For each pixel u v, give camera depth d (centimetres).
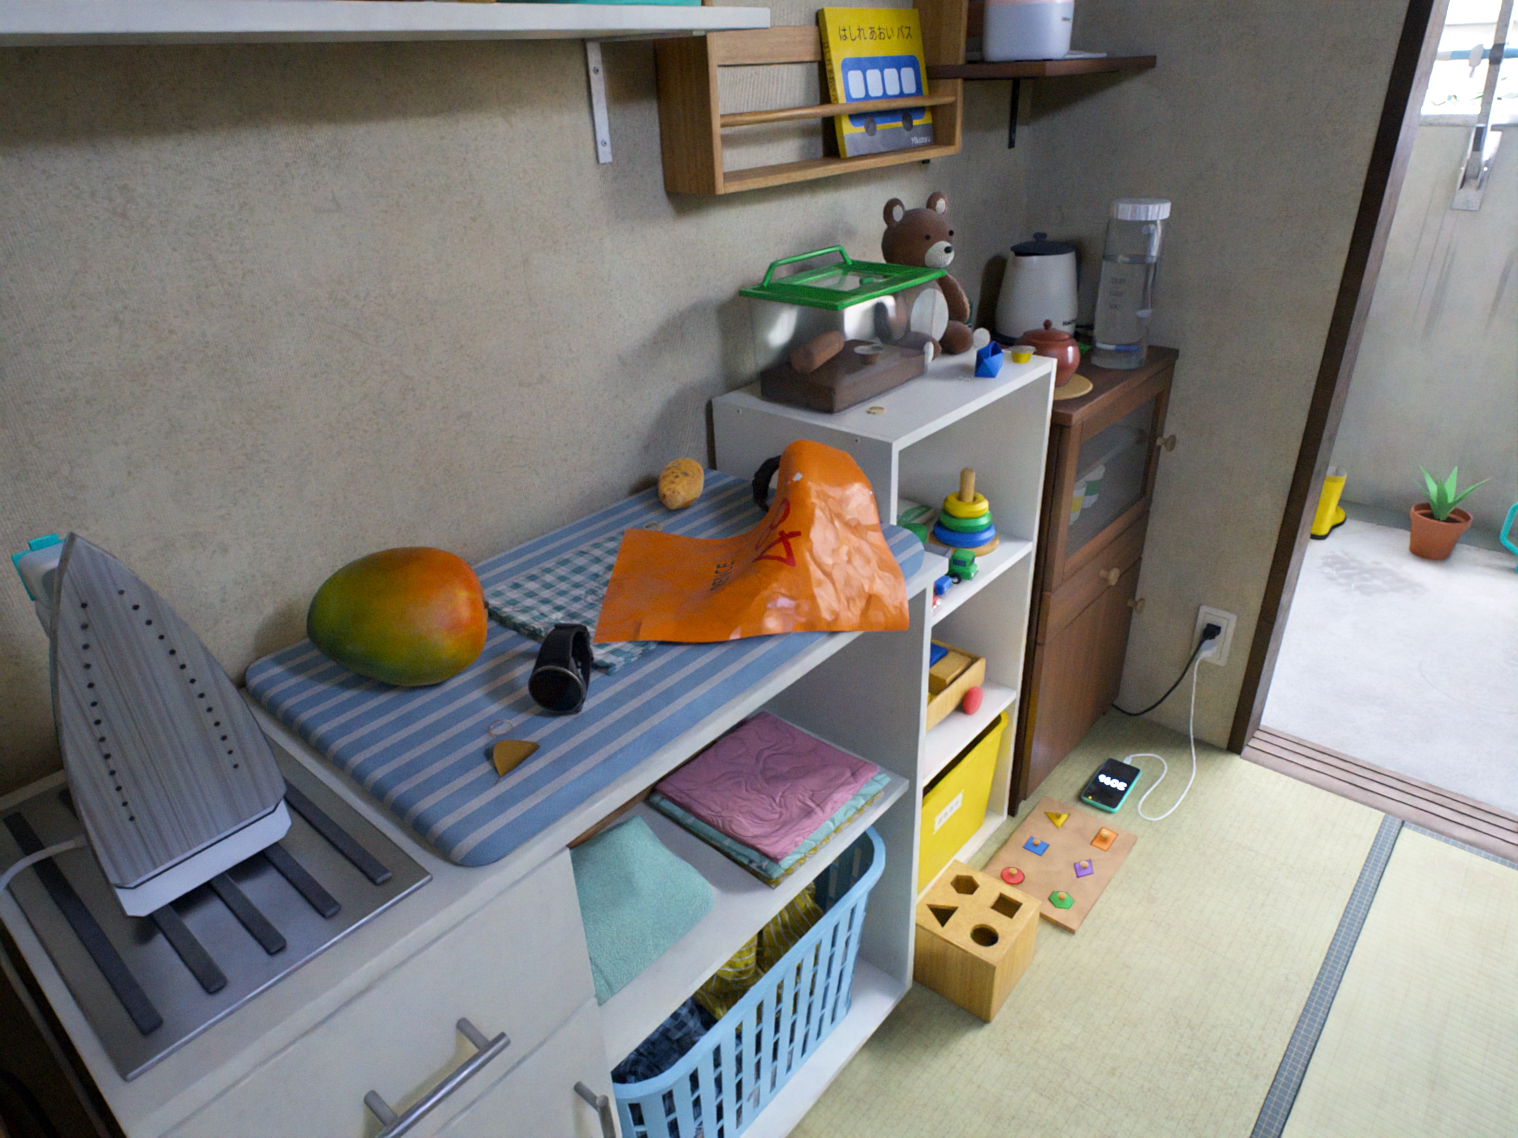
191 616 86.1
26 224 69.3
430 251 93.3
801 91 125.8
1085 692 185.0
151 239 75.4
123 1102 53.3
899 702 119.4
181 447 81.4
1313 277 152.4
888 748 124.0
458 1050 69.7
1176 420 175.6
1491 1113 127.4
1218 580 182.2
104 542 79.1
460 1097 71.3
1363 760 190.3
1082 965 150.3
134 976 60.1
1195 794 183.6
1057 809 179.7
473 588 81.2
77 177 70.8
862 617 95.1
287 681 85.2
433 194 91.8
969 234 167.9
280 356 85.4
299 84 80.2
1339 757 190.5
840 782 119.4
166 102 73.6
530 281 102.8
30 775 79.9
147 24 56.0
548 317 105.9
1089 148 167.2
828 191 135.8
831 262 140.9
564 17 76.1
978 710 159.7
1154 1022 141.1
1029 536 150.5
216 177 77.6
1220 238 159.1
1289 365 159.7
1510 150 241.1
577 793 72.0
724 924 104.1
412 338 94.5
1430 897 159.6
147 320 76.8
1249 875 165.3
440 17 68.7
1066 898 160.6
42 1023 71.0
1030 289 162.8
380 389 93.5
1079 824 176.0
